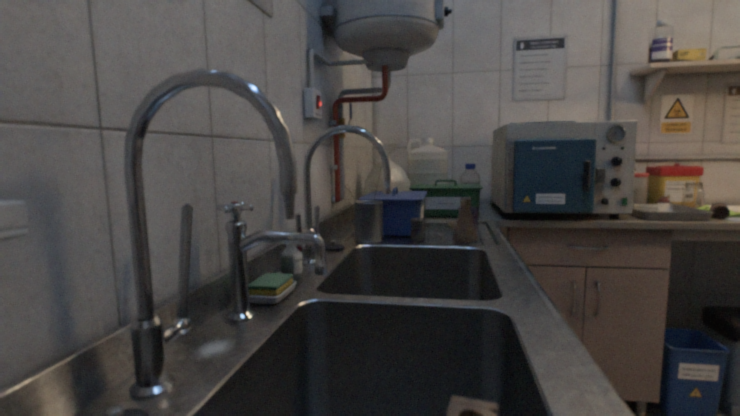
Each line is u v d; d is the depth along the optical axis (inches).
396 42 53.73
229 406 21.34
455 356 31.08
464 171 91.77
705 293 85.84
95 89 19.75
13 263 16.01
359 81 79.54
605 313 68.95
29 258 16.64
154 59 23.74
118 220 21.21
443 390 31.53
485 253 47.13
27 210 16.55
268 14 38.74
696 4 79.62
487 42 87.50
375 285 52.22
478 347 30.68
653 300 67.30
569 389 19.48
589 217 69.80
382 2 50.68
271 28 39.57
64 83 18.12
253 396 23.97
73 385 18.06
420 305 31.16
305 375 32.27
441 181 75.55
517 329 26.33
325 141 57.48
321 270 27.12
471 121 90.14
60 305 18.00
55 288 17.76
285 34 43.01
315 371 32.92
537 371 21.15
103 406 18.78
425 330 31.29
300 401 31.48
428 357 31.47
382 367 32.25
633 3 81.58
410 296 51.53
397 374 32.08
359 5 51.55
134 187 18.68
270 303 31.32
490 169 90.69
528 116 87.87
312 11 51.57
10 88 15.85
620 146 64.85
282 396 28.12
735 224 62.34
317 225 45.69
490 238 55.54
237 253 27.90
